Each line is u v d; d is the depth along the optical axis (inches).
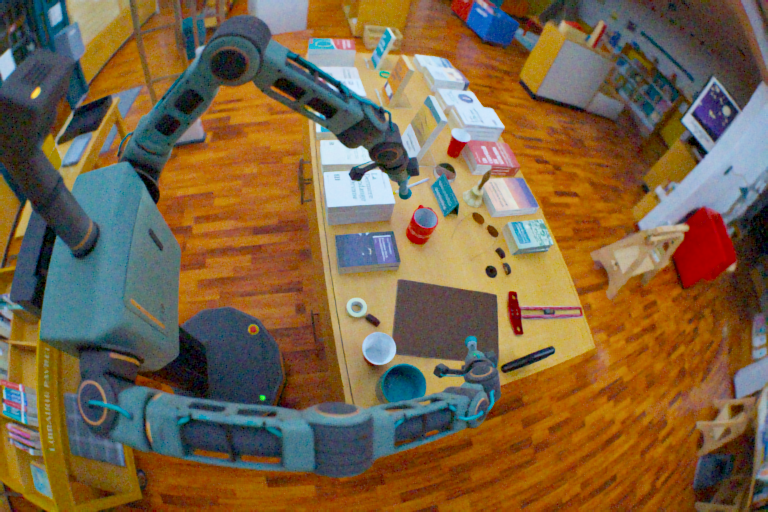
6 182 44.60
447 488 52.16
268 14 113.78
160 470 41.79
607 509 49.49
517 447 58.27
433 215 39.70
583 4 203.07
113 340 12.84
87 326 11.28
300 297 67.40
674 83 142.82
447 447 56.82
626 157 133.47
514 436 59.55
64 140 37.98
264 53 14.44
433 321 36.24
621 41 179.76
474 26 161.54
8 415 12.67
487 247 43.03
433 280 39.04
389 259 37.39
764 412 33.38
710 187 73.96
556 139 119.58
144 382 50.21
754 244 176.86
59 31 50.54
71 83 75.46
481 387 21.66
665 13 120.22
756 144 49.20
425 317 36.31
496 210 44.40
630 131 156.51
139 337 15.21
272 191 79.27
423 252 40.72
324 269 37.22
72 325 10.95
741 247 149.27
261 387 47.85
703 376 75.47
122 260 14.59
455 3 173.98
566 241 90.46
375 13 121.05
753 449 54.59
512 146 108.24
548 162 108.90
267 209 76.41
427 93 59.52
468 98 57.44
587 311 79.28
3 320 19.21
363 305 35.11
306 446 13.42
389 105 53.79
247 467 12.48
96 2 67.70
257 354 50.44
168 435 11.53
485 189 46.07
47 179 8.40
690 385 72.49
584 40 103.18
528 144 111.63
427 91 59.94
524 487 53.31
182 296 61.56
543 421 62.01
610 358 73.04
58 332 10.41
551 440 59.73
